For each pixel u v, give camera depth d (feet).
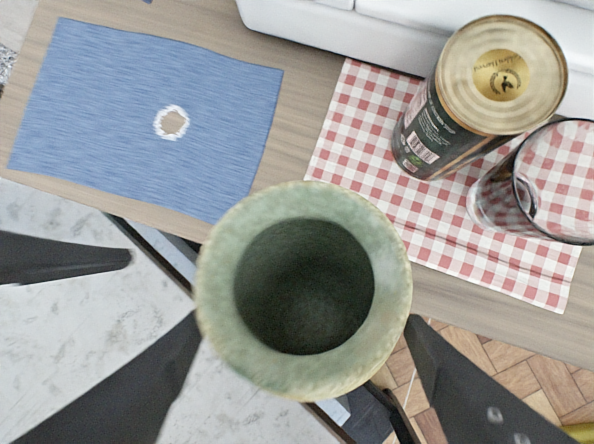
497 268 0.996
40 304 1.560
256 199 0.341
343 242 0.488
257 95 1.082
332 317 0.684
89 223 1.576
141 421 0.224
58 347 1.540
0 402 1.535
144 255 1.551
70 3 1.144
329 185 0.340
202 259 0.315
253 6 0.939
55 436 0.190
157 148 1.087
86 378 1.523
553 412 3.254
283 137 1.071
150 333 1.523
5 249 0.242
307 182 0.344
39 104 1.118
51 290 1.562
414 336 0.321
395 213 1.032
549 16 0.773
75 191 1.093
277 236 0.475
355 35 0.924
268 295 0.643
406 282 0.291
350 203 0.335
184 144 1.082
